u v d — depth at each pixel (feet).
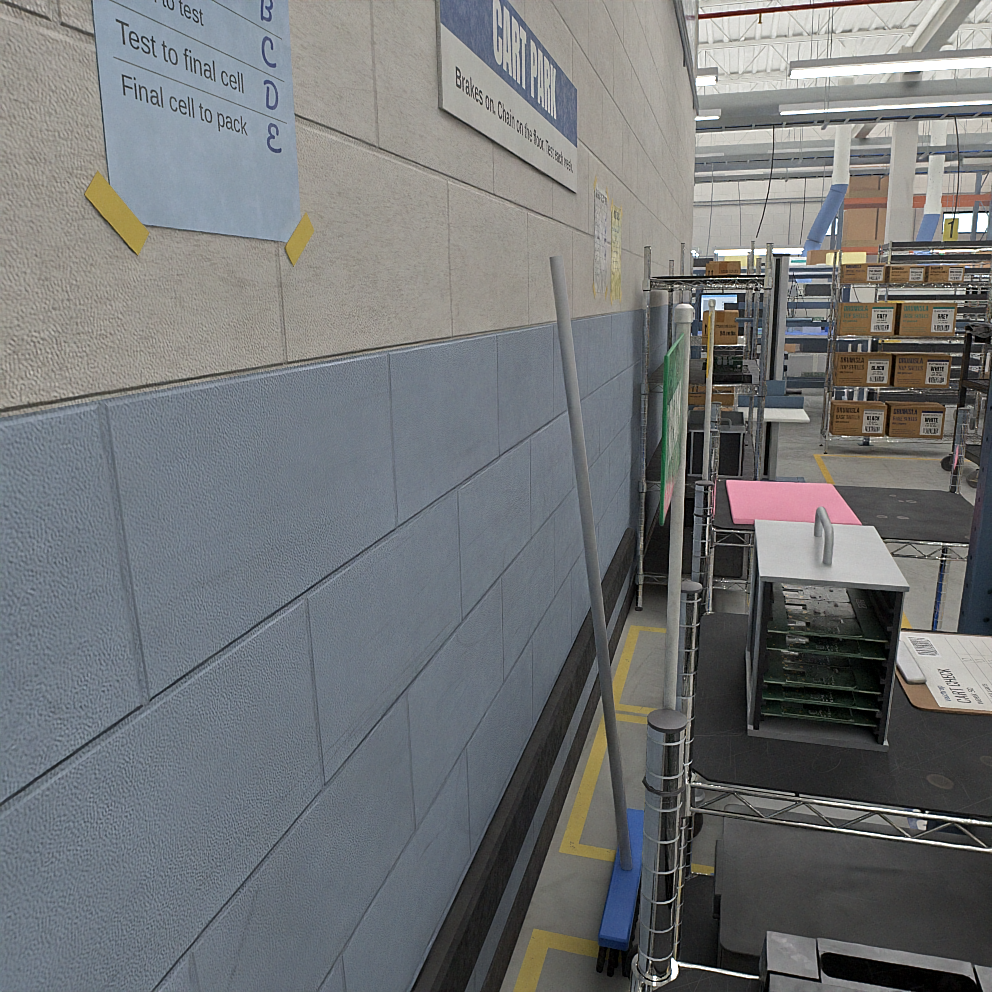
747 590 9.881
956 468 6.003
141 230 1.533
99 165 1.423
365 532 2.608
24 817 1.331
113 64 1.431
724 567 10.042
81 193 1.387
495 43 3.611
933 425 19.391
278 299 2.032
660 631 9.738
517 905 4.989
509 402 4.242
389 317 2.702
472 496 3.702
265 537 2.033
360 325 2.493
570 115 5.288
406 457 2.912
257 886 2.064
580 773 6.853
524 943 5.012
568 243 5.526
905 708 2.913
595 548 4.753
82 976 1.468
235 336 1.862
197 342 1.728
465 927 3.562
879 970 1.671
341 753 2.514
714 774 2.548
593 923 5.165
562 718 5.625
